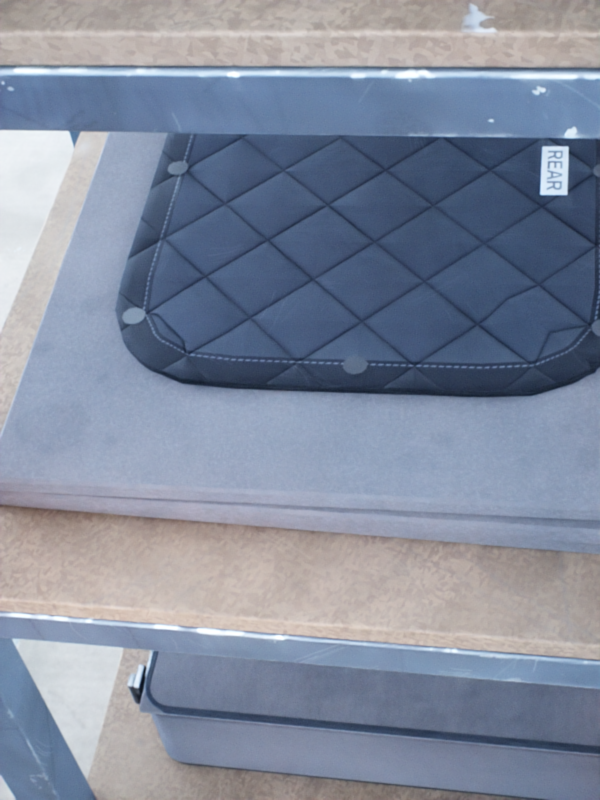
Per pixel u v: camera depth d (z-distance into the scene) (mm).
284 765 1049
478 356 760
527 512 703
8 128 477
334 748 1013
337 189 863
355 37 429
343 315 791
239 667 1027
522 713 978
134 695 1047
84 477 742
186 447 747
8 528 770
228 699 1011
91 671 1719
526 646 692
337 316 791
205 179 884
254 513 732
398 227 834
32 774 908
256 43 436
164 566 742
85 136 993
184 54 444
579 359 750
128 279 830
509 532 709
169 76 449
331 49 433
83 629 748
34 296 890
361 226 838
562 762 972
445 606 707
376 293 800
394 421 743
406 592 715
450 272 804
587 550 714
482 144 874
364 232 834
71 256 858
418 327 779
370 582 721
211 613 720
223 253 836
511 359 755
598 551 713
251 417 756
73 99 463
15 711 849
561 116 437
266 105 452
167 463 742
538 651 694
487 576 715
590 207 826
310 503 723
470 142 877
